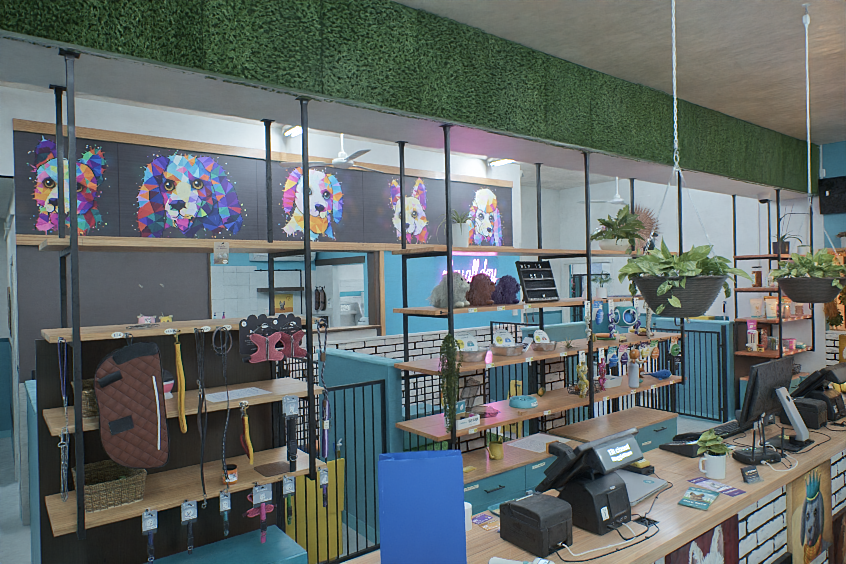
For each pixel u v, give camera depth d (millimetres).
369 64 3005
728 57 4044
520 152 4153
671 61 4097
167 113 5015
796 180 6502
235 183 5372
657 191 8637
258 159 5511
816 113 5539
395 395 3789
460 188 7101
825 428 3198
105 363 2239
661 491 2316
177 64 2408
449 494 1732
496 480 3687
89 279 4638
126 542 2786
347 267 11309
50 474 2598
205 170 5204
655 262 2176
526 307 3812
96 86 2585
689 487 2343
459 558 1718
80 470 2214
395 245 6463
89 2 2216
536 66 3800
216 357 3059
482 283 3750
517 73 3696
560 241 10129
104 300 4703
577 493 1999
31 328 4397
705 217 8066
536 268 4157
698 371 7024
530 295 4075
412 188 6645
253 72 2613
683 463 2662
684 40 3732
